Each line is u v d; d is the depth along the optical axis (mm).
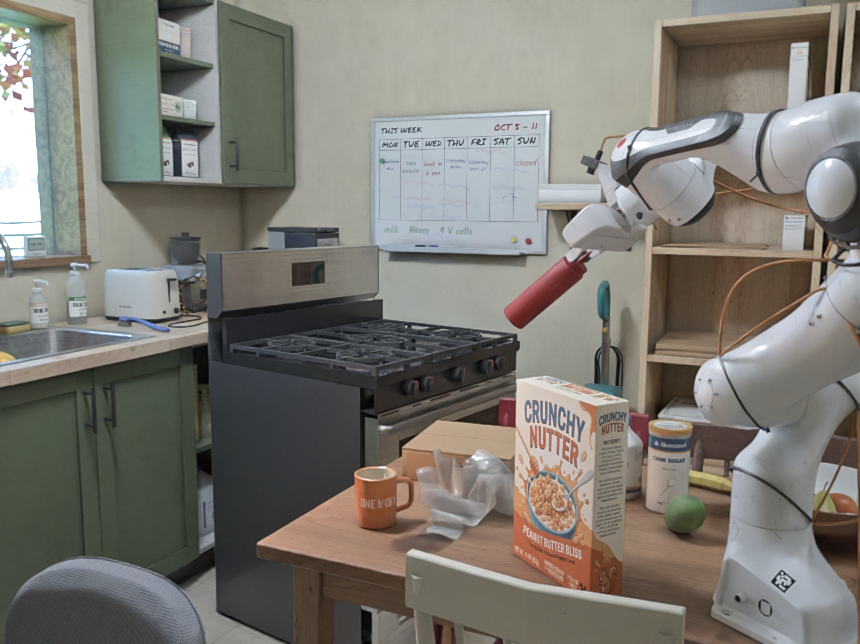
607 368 3124
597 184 2993
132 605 1065
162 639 1018
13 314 2821
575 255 1491
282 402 2374
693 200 1278
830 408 1122
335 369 2238
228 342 2499
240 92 3366
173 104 3089
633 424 1982
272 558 1407
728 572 1171
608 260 3195
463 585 1122
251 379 2445
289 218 3808
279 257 2667
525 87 3251
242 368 2464
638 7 3031
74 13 2960
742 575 1150
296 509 2389
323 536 1449
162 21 3029
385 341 2568
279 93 3609
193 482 2811
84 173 3047
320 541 1427
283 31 3593
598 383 3176
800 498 1125
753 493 1141
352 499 1634
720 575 1180
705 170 1298
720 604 1185
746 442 1869
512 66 3263
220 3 3207
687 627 1142
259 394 2431
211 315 2523
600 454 1181
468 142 3370
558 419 1247
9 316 2807
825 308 1001
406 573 1175
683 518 1422
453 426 1917
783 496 1117
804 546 1134
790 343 1051
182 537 2790
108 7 3009
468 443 1779
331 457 2279
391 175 3540
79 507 2377
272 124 3577
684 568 1330
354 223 3662
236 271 2526
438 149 3431
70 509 2347
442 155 3427
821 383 1046
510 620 1086
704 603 1212
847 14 2404
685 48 2954
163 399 2662
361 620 2349
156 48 2941
